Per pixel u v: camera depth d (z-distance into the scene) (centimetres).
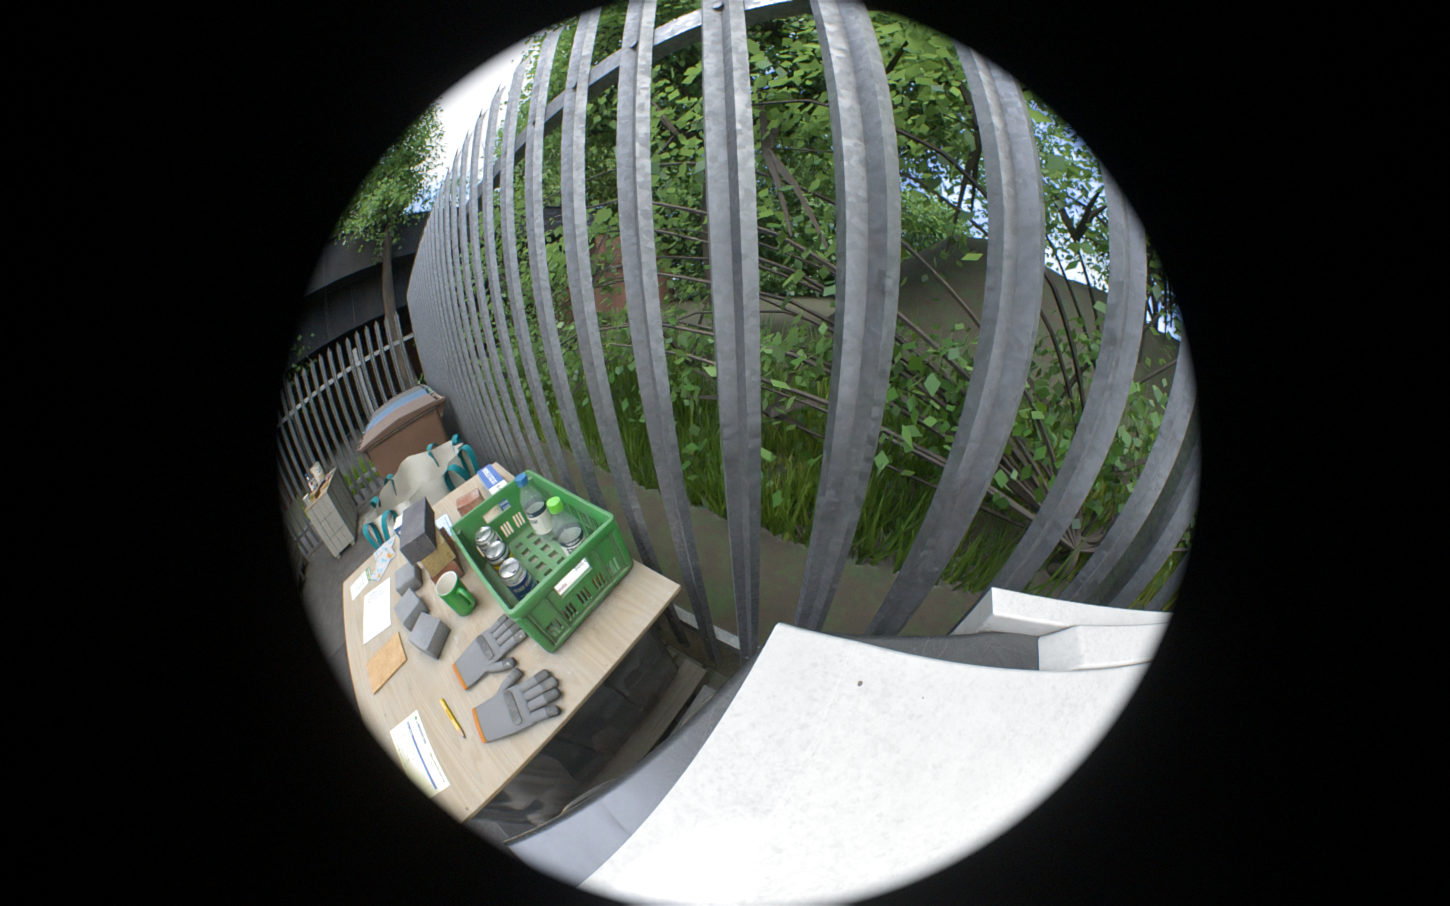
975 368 24.3
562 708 37.2
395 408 138.8
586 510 64.2
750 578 58.6
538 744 29.4
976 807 5.5
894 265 23.5
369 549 128.7
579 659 46.8
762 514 175.7
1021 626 17.9
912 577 39.5
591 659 47.3
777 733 15.5
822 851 6.6
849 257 24.8
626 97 21.8
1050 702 9.4
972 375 24.9
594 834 7.5
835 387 32.8
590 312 45.8
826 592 49.9
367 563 50.8
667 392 46.5
